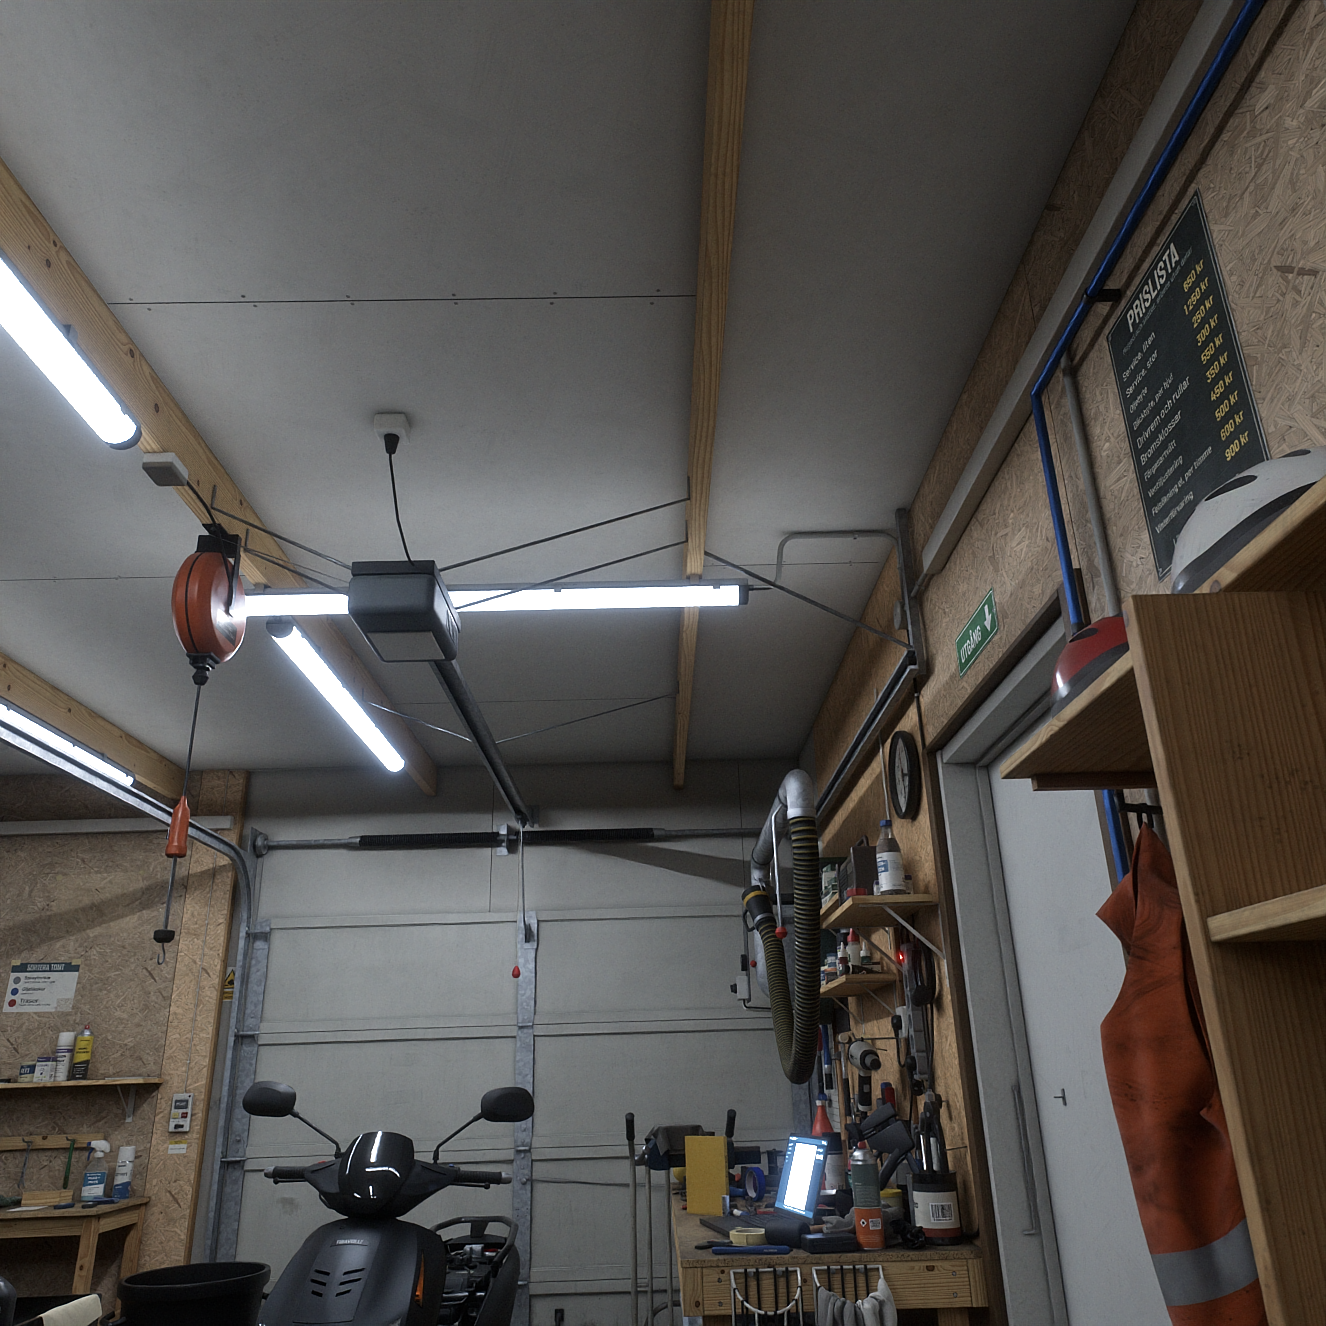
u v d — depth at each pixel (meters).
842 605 3.528
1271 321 1.240
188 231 1.911
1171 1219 1.160
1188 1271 1.138
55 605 3.354
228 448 2.560
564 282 2.058
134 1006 4.738
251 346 2.211
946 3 1.545
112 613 3.422
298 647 3.185
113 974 4.786
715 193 1.675
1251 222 1.276
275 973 4.806
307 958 4.831
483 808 5.125
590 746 4.950
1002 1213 2.352
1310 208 1.165
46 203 1.844
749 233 1.953
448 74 1.629
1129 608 0.870
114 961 4.807
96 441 2.518
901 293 2.116
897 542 3.026
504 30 1.564
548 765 5.206
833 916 2.974
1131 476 1.600
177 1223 4.430
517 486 2.760
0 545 2.980
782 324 2.192
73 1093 4.607
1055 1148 2.319
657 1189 4.503
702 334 1.992
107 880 4.938
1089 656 1.276
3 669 3.701
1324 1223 0.702
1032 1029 2.440
